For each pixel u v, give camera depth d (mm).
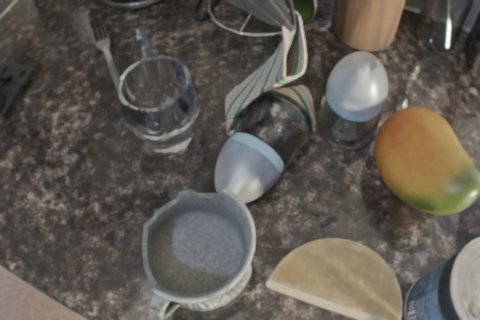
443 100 498
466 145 461
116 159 469
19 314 1219
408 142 378
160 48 559
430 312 305
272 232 417
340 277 361
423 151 363
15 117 511
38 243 416
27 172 464
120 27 590
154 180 453
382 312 342
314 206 430
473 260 281
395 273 387
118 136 485
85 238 419
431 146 362
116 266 403
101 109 508
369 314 341
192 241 409
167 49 557
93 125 496
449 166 342
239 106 437
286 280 362
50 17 622
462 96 501
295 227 419
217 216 412
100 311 378
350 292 353
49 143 485
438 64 531
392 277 360
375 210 424
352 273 363
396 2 465
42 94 529
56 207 439
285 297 382
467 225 408
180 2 613
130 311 378
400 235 408
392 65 530
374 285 356
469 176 331
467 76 520
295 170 453
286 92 443
